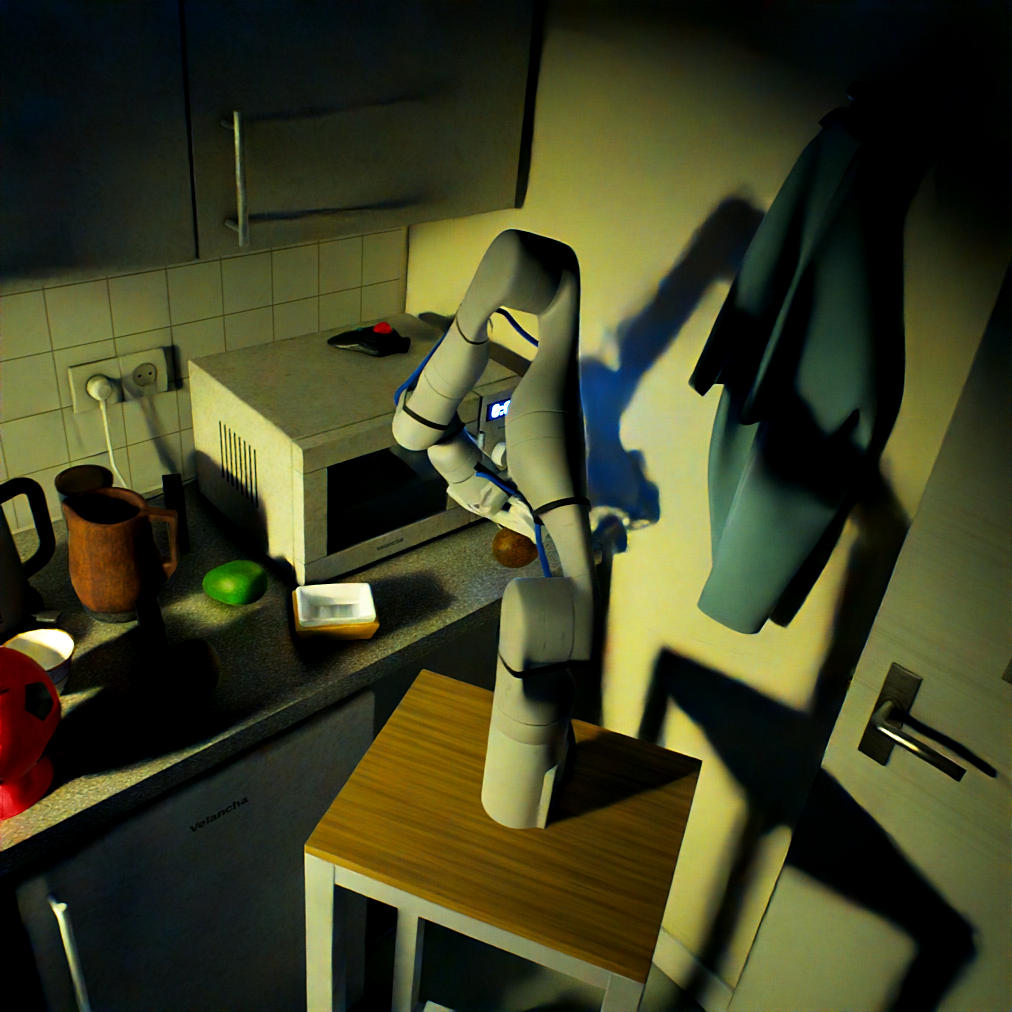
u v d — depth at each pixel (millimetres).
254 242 1355
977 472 1130
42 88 1082
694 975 1992
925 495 1183
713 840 1844
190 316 1679
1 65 1045
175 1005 1479
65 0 1060
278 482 1509
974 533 1155
